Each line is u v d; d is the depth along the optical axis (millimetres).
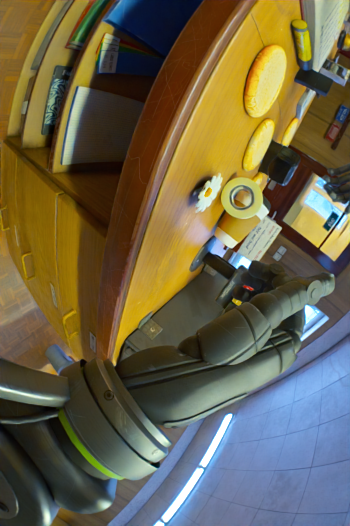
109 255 170
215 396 65
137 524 1110
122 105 269
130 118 309
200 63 68
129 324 267
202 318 394
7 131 368
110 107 254
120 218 145
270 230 522
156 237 173
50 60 186
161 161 110
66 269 304
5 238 701
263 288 136
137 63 202
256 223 306
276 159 278
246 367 70
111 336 239
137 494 1903
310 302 85
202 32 55
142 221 138
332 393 1419
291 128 312
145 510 1515
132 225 141
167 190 137
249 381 69
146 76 254
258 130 188
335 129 1161
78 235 240
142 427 51
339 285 1759
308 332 2220
